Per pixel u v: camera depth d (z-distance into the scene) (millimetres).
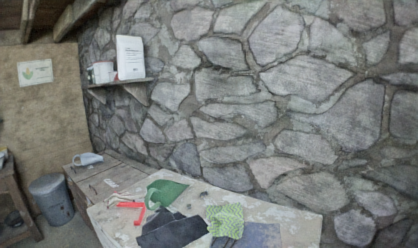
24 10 903
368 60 549
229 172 1056
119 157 1706
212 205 814
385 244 585
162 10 1097
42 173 1756
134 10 1230
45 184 1517
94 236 1532
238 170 1019
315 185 775
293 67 725
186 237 640
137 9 1222
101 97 1697
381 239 599
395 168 546
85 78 2011
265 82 825
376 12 470
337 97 665
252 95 890
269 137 891
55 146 1899
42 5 1107
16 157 1488
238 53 862
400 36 450
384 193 593
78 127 2149
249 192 1033
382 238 595
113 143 1892
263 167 921
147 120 1404
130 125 1575
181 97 1146
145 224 698
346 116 645
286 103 808
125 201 842
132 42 1128
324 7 603
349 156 678
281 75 763
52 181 1594
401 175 528
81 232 1557
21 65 1452
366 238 645
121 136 1764
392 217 576
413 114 471
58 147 1932
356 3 505
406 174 512
